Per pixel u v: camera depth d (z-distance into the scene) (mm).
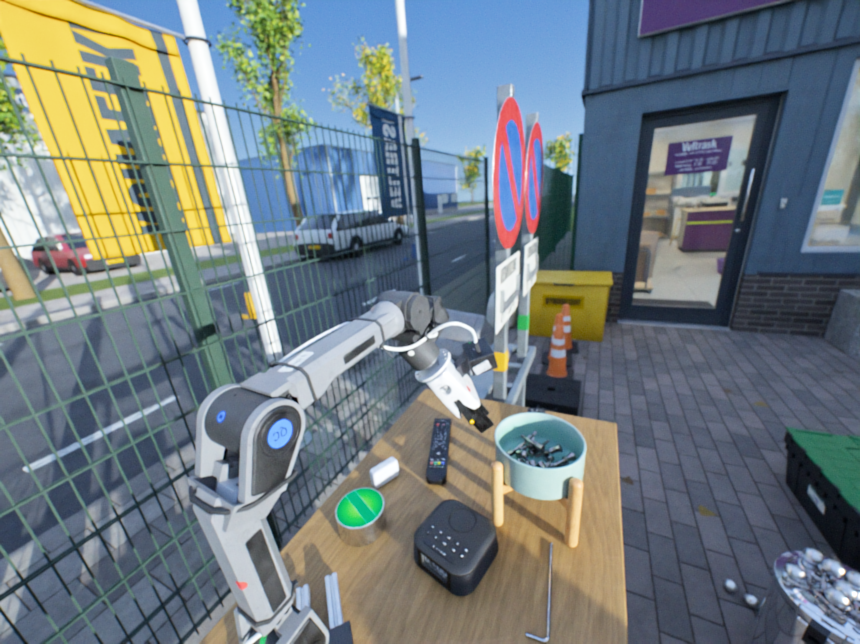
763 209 3130
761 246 3220
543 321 3716
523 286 1333
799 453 1601
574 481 585
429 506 742
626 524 1608
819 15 2629
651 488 1787
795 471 1652
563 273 3837
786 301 3273
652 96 3199
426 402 1128
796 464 1641
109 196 1377
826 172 2912
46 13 1185
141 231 1488
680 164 3402
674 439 2114
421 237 2633
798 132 2875
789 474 1710
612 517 683
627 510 1677
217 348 1273
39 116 1194
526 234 1387
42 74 1189
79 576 1575
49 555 1689
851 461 1489
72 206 1289
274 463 312
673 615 1256
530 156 1190
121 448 1016
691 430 2178
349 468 2095
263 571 336
